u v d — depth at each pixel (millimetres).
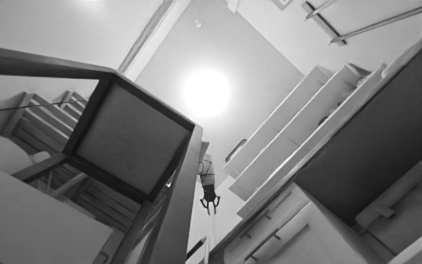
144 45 1745
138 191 776
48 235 185
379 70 1143
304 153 1270
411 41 924
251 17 1912
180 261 172
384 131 763
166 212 216
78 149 742
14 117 986
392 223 561
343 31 1185
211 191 1089
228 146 2400
